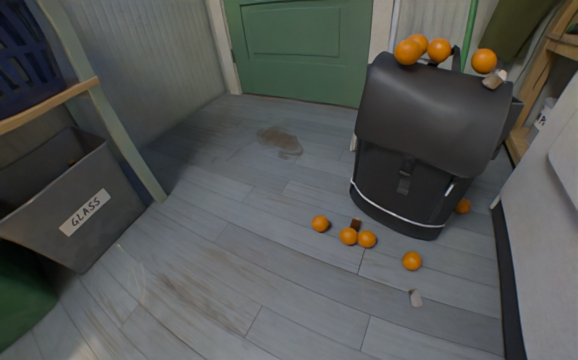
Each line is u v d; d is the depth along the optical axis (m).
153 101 1.064
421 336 0.418
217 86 1.450
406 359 0.388
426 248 0.580
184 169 0.919
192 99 1.293
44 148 0.616
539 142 0.420
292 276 0.556
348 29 0.956
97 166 0.548
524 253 0.386
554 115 0.376
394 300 0.487
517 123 0.813
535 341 0.280
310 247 0.616
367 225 0.656
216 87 1.445
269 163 0.909
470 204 0.624
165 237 0.664
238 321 0.476
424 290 0.495
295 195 0.768
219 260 0.600
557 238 0.305
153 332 0.450
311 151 0.950
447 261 0.543
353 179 0.665
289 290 0.528
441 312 0.450
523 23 0.585
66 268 0.568
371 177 0.563
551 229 0.326
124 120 0.948
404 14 0.812
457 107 0.359
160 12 0.937
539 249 0.343
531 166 0.439
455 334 0.407
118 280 0.550
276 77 1.300
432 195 0.469
